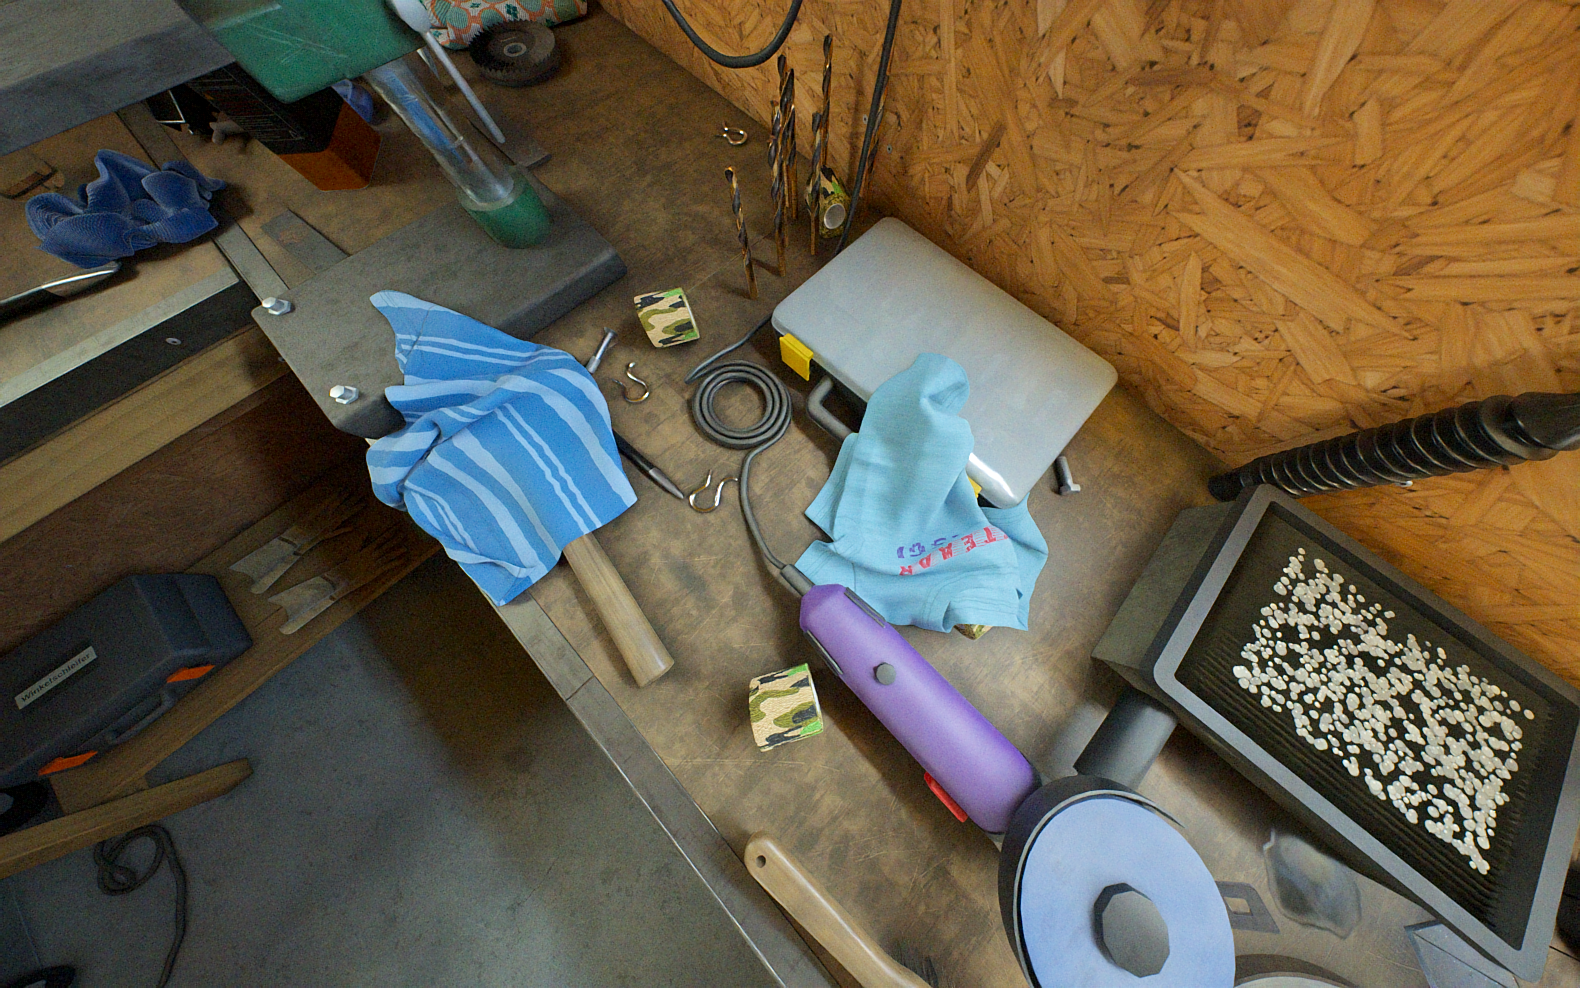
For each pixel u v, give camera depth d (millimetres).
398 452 310
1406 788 238
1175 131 237
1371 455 249
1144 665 250
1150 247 287
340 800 983
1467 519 267
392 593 1130
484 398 303
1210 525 304
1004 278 391
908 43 306
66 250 368
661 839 977
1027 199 324
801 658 302
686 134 469
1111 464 357
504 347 352
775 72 413
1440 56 167
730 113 482
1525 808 234
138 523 853
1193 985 183
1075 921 189
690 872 959
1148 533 339
